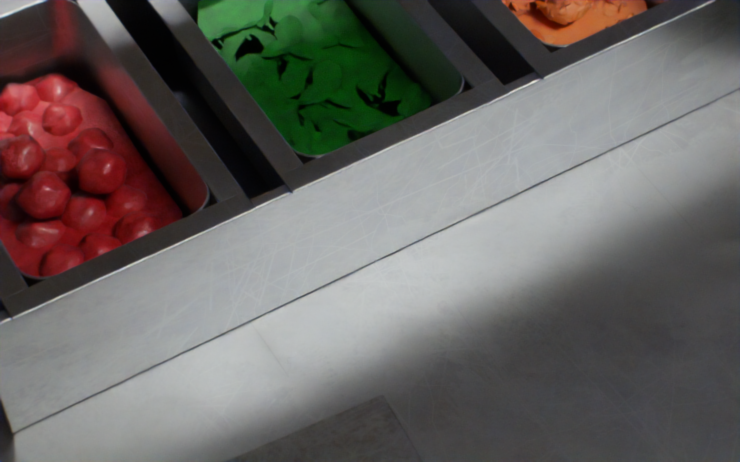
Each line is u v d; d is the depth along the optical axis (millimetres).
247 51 827
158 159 785
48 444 736
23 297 696
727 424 730
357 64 820
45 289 698
